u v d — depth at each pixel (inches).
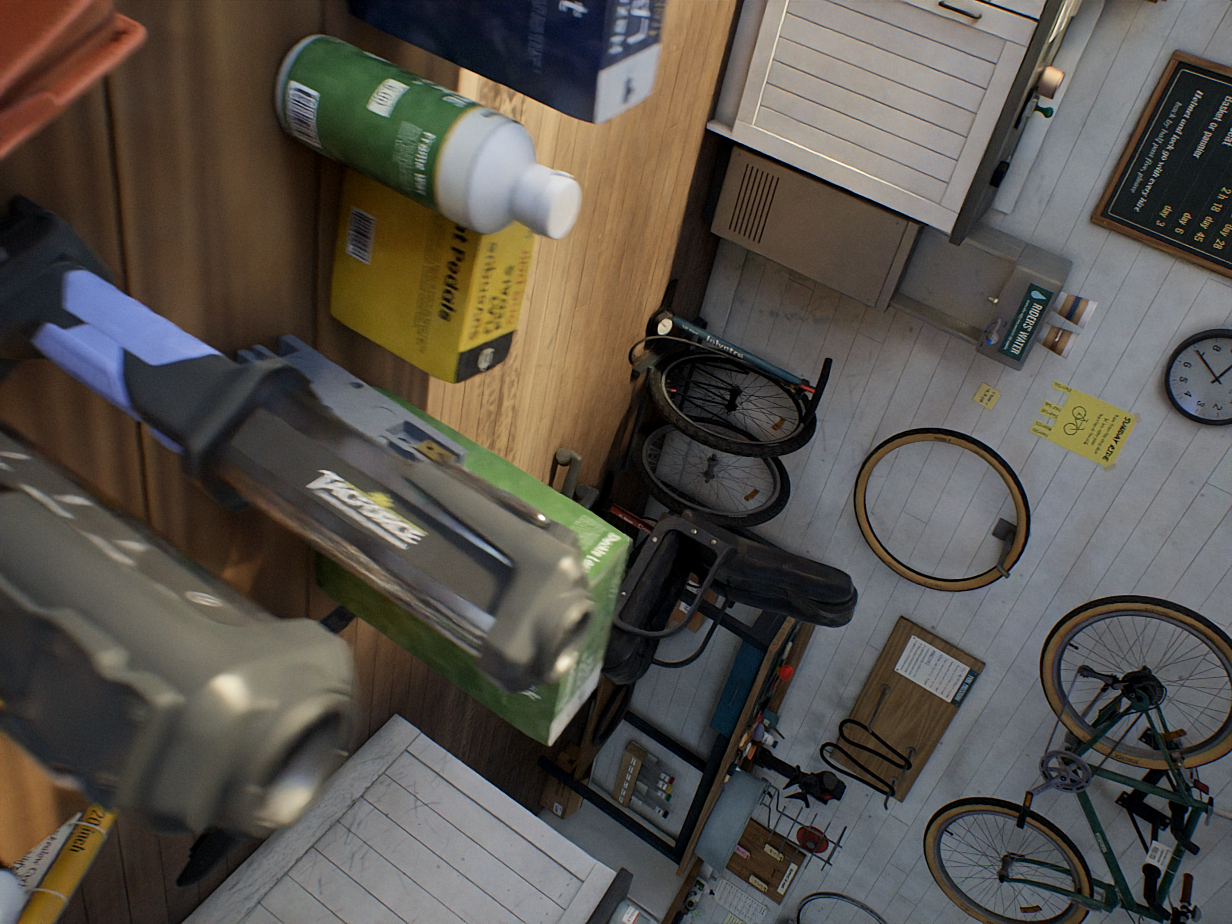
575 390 124.09
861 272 128.21
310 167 25.05
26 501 8.91
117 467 23.68
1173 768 129.86
